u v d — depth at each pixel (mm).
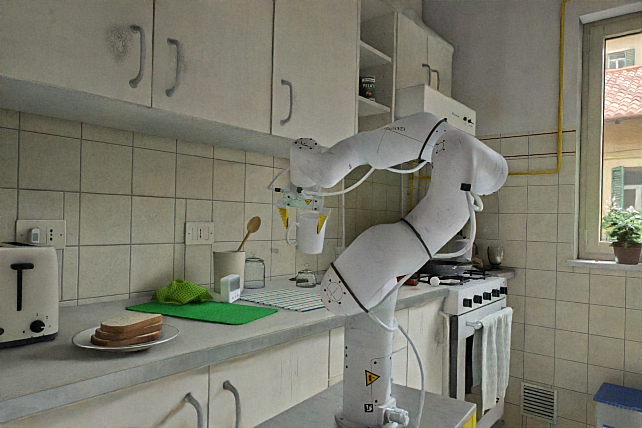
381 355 837
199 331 997
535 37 2436
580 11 2300
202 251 1584
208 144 1591
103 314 1145
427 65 2140
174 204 1495
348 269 768
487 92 2598
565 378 2310
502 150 2532
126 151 1363
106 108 1089
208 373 913
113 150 1332
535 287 2409
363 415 832
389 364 853
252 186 1762
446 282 1952
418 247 766
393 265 727
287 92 1432
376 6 1903
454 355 1791
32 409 645
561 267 2330
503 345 2022
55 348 846
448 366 1798
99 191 1302
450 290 1791
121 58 1010
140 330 874
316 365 1177
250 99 1311
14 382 672
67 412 700
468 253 2173
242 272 1528
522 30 2480
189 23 1146
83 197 1267
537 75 2426
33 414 648
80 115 1172
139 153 1395
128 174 1369
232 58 1256
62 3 913
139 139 1394
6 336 826
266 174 1820
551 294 2359
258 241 1792
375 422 833
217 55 1216
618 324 2168
